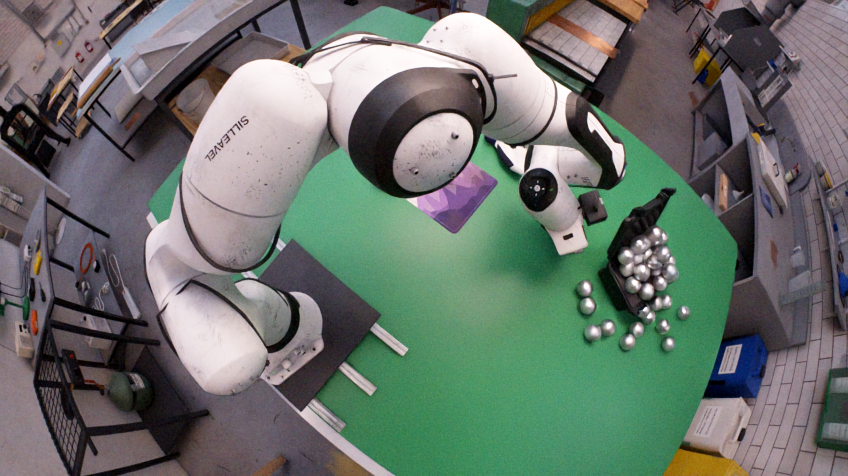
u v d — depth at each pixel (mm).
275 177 204
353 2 2431
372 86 183
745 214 981
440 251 712
